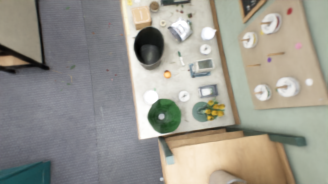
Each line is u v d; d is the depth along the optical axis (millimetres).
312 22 734
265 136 1006
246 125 1288
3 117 2189
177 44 1512
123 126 2244
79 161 2152
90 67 2343
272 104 969
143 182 2155
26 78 2274
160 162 2201
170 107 1189
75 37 2397
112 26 2455
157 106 1158
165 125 1223
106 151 2185
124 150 2199
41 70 2300
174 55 1494
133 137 2229
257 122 1155
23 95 2240
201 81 1471
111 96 2297
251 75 1106
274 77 925
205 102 1438
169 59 1486
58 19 2422
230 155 977
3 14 1759
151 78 1449
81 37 2402
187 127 1402
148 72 1456
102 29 2439
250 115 1218
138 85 1433
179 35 1395
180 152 963
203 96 1447
